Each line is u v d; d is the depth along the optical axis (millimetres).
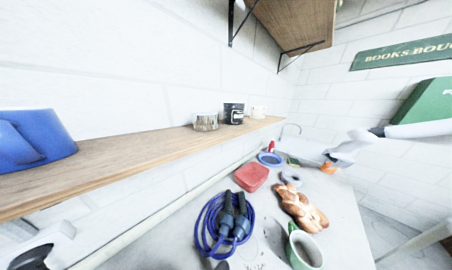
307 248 308
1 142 90
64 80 180
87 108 206
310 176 643
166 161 160
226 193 478
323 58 1035
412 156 844
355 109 984
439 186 801
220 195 496
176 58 288
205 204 447
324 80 1075
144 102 267
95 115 216
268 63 643
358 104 963
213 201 460
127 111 250
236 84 495
